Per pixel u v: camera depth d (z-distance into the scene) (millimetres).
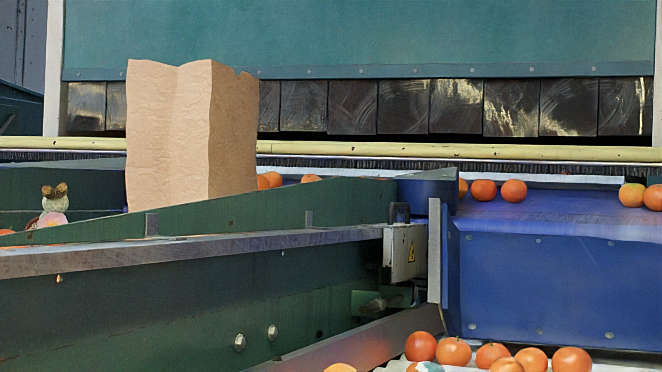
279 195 1319
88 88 3159
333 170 2738
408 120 4572
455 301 1621
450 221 1763
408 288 1689
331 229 1408
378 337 1459
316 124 5083
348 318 1571
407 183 1856
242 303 1188
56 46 3007
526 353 1446
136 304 956
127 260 868
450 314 1556
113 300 917
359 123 4825
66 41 3008
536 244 1736
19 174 1756
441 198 1833
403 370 1414
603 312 1576
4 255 710
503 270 1685
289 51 2728
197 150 1572
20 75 4751
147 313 976
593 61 2414
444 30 2564
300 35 2717
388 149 2280
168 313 1016
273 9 2749
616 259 1675
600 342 1529
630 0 2392
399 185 1862
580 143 4916
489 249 1734
